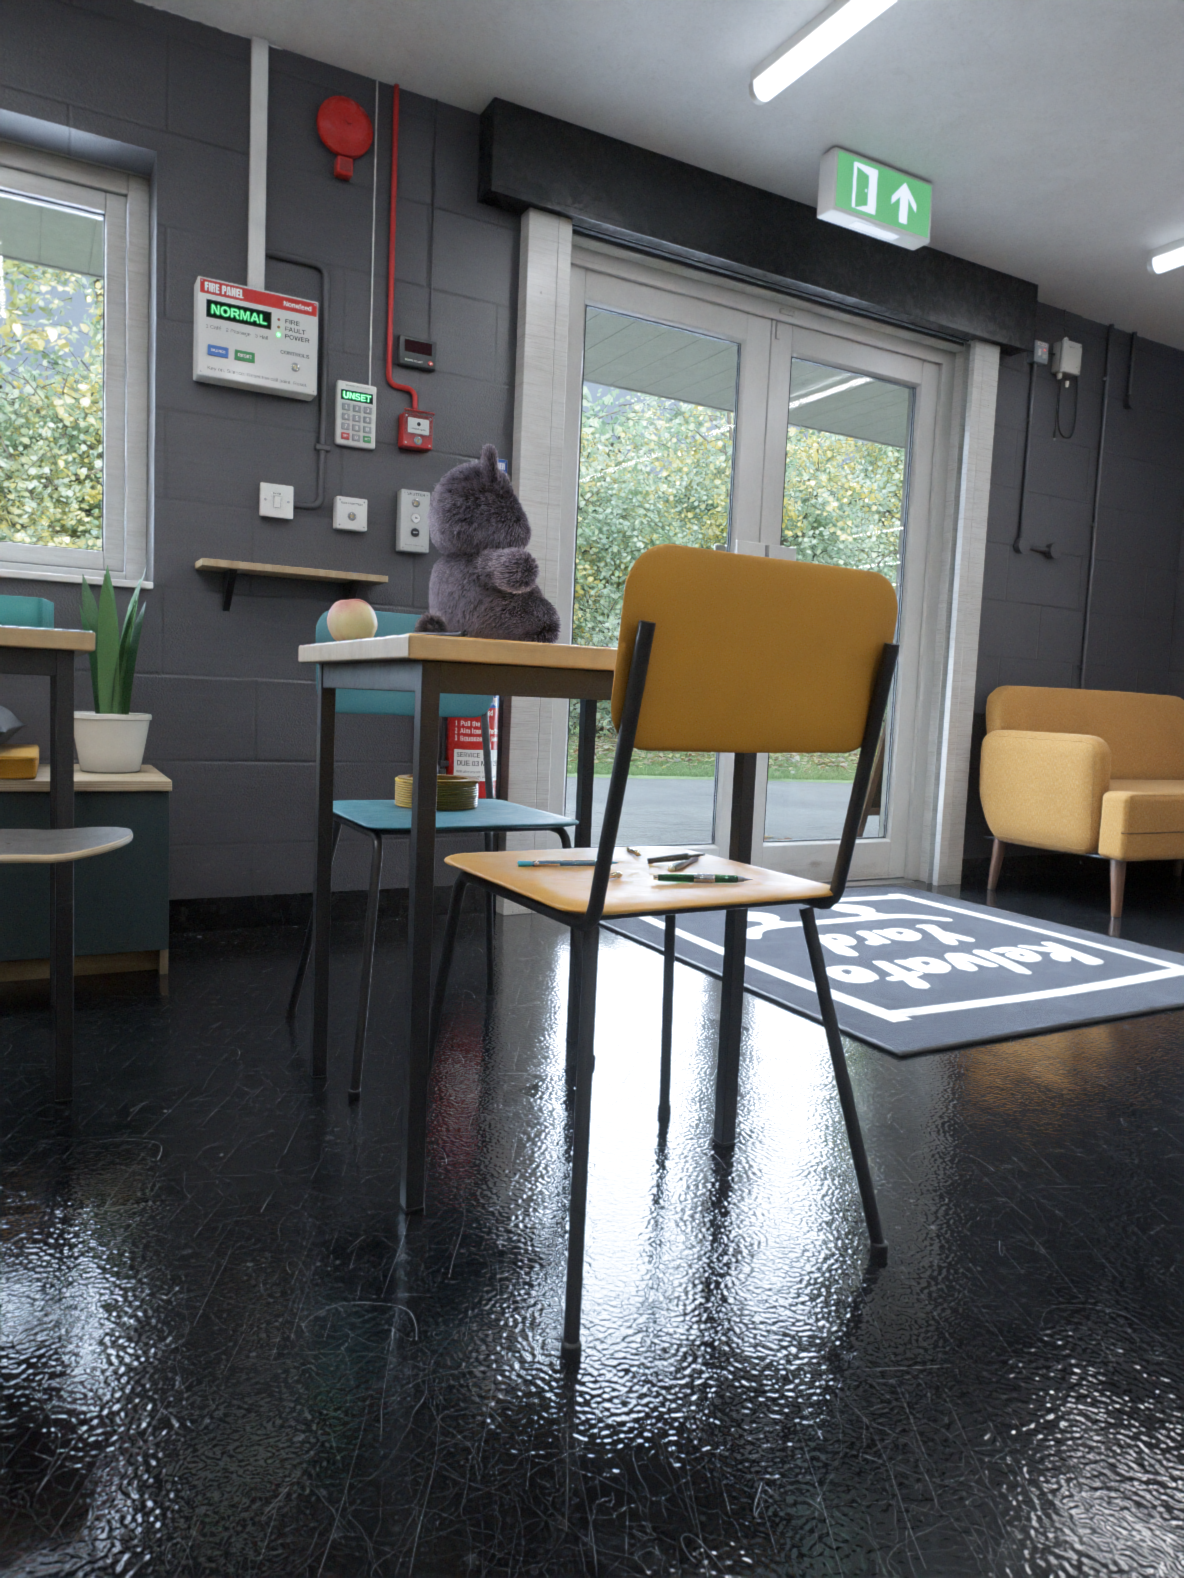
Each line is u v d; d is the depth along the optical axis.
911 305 3.627
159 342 2.598
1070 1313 1.167
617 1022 2.146
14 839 1.430
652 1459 0.914
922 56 2.590
